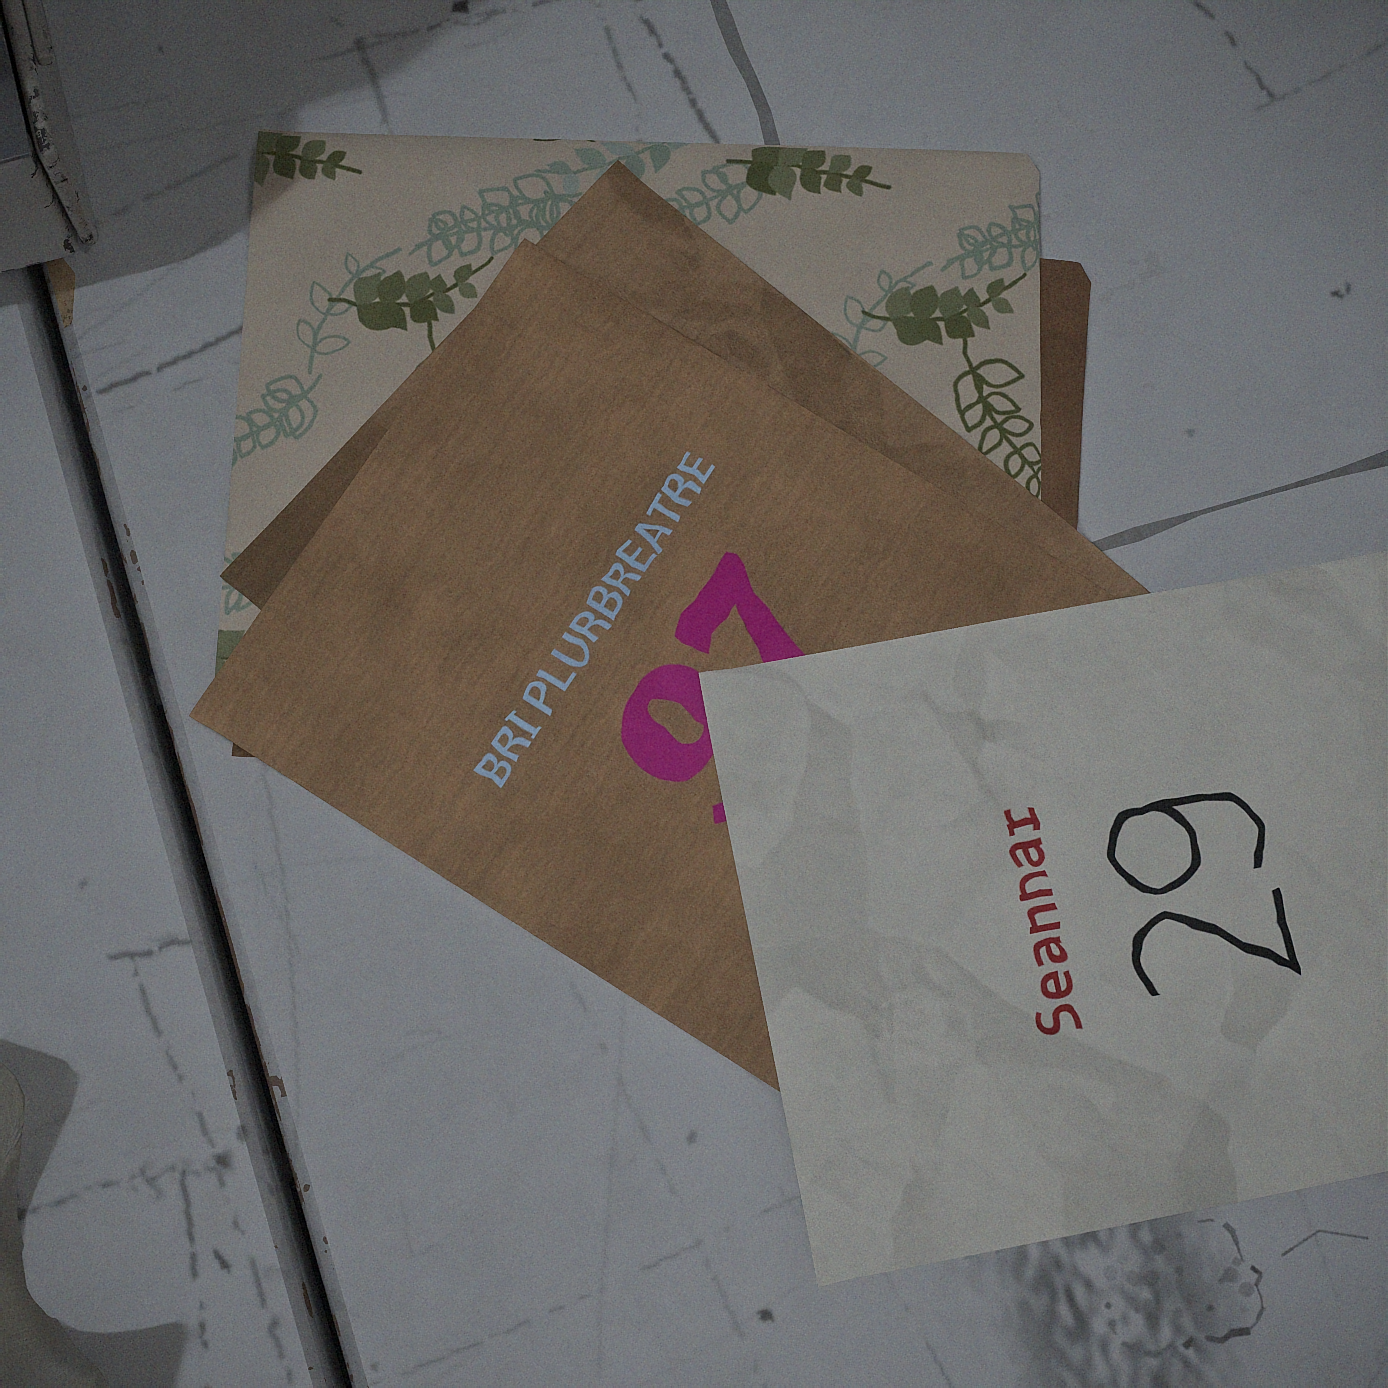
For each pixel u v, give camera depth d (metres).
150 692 0.817
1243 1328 0.746
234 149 0.834
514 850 0.776
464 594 0.793
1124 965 0.770
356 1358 0.741
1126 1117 0.759
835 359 0.814
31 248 0.757
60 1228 0.748
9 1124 0.742
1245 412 0.816
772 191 0.830
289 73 0.841
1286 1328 0.746
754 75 0.842
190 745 0.785
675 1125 0.758
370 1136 0.756
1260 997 0.768
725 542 0.798
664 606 0.792
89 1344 0.740
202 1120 0.757
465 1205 0.752
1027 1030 0.764
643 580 0.794
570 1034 0.764
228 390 0.813
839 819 0.777
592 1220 0.751
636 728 0.784
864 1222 0.750
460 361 0.812
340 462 0.804
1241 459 0.812
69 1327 0.742
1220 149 0.838
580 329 0.814
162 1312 0.743
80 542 0.800
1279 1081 0.762
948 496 0.802
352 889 0.774
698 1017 0.764
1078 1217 0.751
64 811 0.779
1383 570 0.802
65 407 0.821
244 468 0.805
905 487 0.802
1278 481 0.810
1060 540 0.801
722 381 0.810
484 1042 0.764
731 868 0.775
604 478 0.802
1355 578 0.801
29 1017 0.764
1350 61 0.847
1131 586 0.799
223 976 0.781
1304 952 0.772
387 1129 0.757
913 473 0.804
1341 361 0.821
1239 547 0.805
